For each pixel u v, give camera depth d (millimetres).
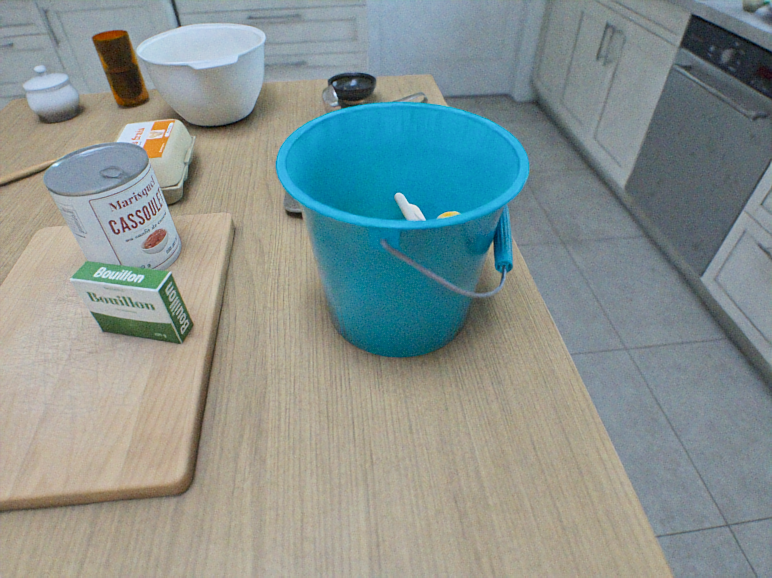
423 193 511
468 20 2863
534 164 2525
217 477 375
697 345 1620
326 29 2285
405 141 479
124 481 349
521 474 375
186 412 393
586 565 326
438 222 319
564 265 1930
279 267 558
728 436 1368
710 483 1267
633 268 1914
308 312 505
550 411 416
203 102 764
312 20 2250
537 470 377
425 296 392
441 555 332
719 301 1598
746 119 1422
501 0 2800
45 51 2094
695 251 1698
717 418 1412
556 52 2659
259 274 550
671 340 1638
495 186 429
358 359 460
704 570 1110
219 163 739
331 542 339
